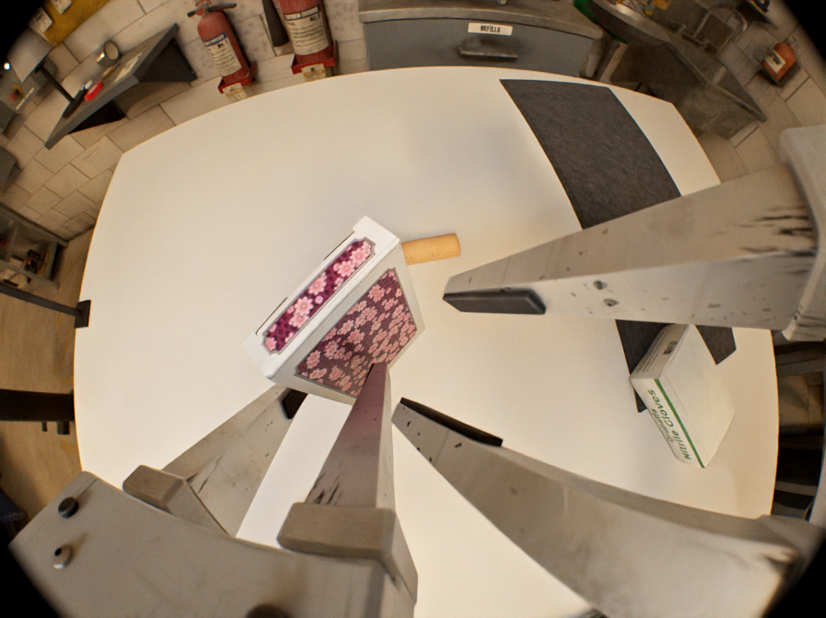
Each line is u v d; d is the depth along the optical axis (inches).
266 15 22.36
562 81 20.63
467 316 15.09
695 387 11.24
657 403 12.27
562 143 18.13
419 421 2.77
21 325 44.43
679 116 20.91
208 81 31.73
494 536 12.09
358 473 2.51
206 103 35.66
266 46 29.63
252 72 31.04
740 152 29.21
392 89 19.59
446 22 18.77
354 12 27.68
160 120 34.52
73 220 45.66
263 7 21.24
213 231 16.46
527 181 17.29
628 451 13.03
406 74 20.17
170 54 22.89
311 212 16.65
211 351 14.52
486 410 13.89
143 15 15.83
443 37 20.40
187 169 18.02
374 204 16.75
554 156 17.75
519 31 19.43
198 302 15.25
